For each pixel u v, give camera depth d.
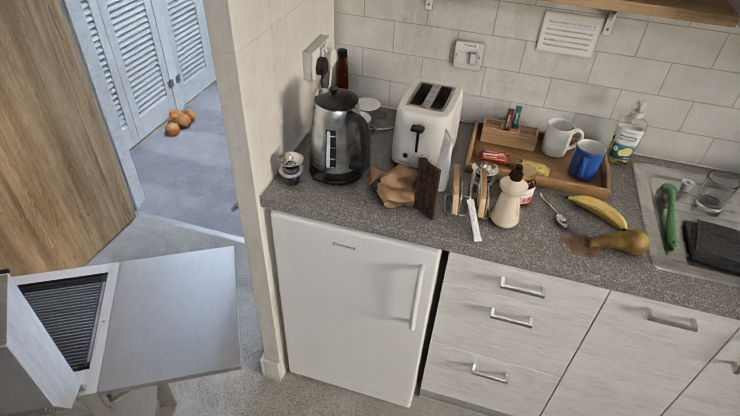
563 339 1.334
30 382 0.824
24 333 0.815
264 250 1.420
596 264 1.155
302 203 1.284
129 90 2.866
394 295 1.398
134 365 1.091
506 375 1.494
